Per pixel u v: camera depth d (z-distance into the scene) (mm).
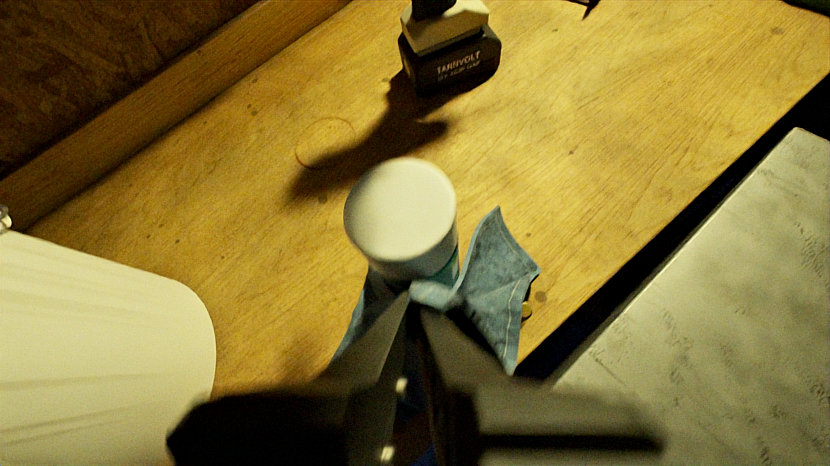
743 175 368
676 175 314
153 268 396
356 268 342
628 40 393
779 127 1210
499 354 175
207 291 367
